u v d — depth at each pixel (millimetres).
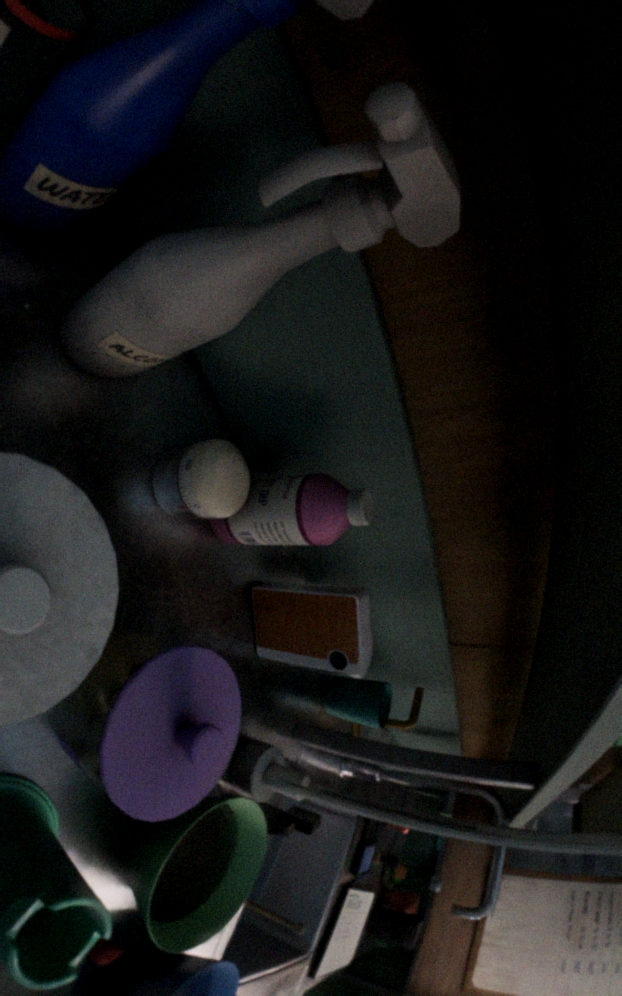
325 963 430
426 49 144
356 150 97
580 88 63
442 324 280
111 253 230
